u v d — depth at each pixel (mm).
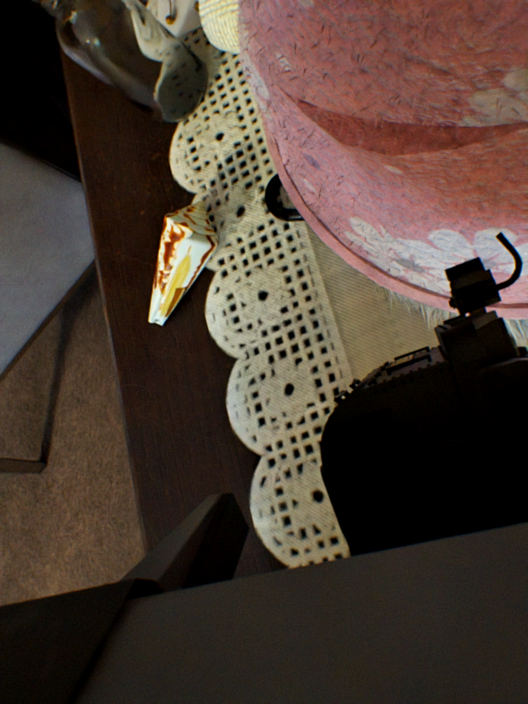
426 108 110
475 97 102
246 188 301
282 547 254
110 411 1388
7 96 968
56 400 1486
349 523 68
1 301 1014
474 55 92
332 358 259
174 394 300
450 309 173
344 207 159
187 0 345
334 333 260
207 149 318
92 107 375
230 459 277
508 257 145
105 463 1367
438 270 160
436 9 86
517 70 94
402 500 66
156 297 301
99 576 1315
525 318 171
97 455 1384
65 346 1505
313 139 143
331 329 262
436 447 65
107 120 365
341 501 68
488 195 125
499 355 76
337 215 164
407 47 95
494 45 90
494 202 127
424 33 91
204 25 288
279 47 119
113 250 342
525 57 92
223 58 324
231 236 299
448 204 131
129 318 326
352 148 124
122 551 1296
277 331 275
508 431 65
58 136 1011
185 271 288
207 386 291
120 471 1340
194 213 285
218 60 325
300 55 115
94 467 1382
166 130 338
